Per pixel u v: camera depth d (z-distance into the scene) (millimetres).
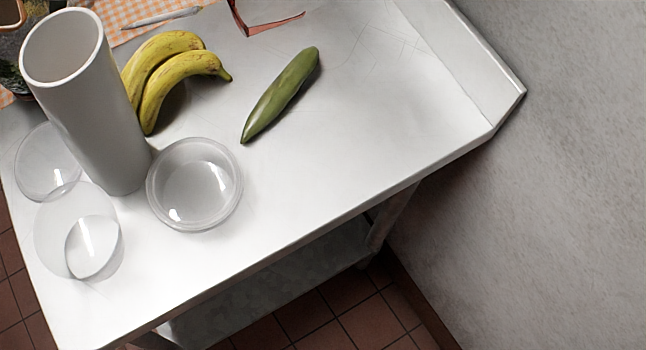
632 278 679
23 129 593
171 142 646
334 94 735
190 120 667
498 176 852
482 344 1228
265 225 631
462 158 920
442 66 801
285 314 1436
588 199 692
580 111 633
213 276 587
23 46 377
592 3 537
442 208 1072
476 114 776
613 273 710
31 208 553
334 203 665
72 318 513
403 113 748
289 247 633
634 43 515
